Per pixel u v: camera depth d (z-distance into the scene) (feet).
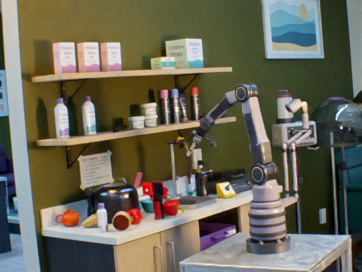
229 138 14.723
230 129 14.762
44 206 10.500
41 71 10.516
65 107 10.375
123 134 10.937
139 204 11.647
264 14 15.906
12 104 10.368
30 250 10.459
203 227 12.527
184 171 13.427
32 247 10.419
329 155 18.648
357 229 17.894
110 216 10.416
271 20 16.228
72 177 11.012
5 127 29.205
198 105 13.059
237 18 15.090
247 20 15.423
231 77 14.840
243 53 15.252
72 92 11.056
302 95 17.455
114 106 11.863
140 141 12.398
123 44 12.078
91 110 10.818
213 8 14.353
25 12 10.253
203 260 9.451
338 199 19.068
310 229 17.664
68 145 10.925
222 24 14.610
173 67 12.390
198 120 13.054
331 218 18.686
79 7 11.204
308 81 17.745
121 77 11.673
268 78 16.103
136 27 12.367
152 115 11.949
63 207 10.757
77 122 11.135
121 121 12.000
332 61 18.958
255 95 9.820
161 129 11.713
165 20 13.049
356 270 15.977
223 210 11.555
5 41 10.347
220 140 14.448
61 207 10.721
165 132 12.983
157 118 12.801
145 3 12.580
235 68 14.976
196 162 13.629
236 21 15.055
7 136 29.285
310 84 17.832
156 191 10.458
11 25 10.224
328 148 18.606
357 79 19.947
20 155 10.362
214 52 14.346
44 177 10.521
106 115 11.696
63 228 10.316
